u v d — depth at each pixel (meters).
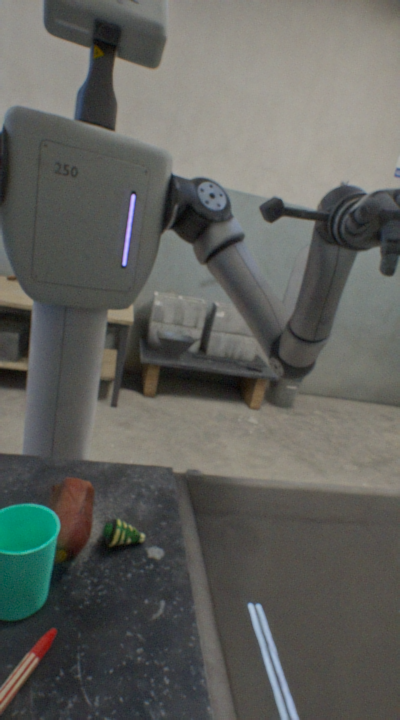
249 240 3.133
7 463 0.698
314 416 3.252
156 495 0.698
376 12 2.741
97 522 0.612
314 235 0.571
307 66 2.787
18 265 0.695
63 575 0.515
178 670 0.434
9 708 0.373
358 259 3.326
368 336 3.588
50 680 0.401
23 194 0.658
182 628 0.480
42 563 0.438
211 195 0.803
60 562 0.507
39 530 0.487
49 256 0.699
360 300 3.456
